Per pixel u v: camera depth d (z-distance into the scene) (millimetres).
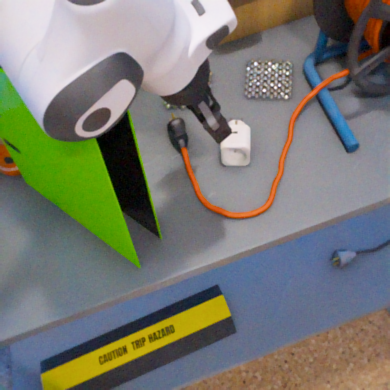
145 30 469
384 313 1601
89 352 1294
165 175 927
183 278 838
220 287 1370
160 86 562
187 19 541
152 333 1304
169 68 536
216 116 636
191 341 1291
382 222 1425
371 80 998
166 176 925
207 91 664
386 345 1551
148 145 966
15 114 714
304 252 1400
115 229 777
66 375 1269
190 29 545
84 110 473
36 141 736
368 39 866
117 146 714
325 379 1517
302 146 932
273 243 850
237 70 1044
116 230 777
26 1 494
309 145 932
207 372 1260
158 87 564
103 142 737
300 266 1380
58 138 505
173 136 936
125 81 484
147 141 971
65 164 720
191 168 919
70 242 873
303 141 938
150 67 524
